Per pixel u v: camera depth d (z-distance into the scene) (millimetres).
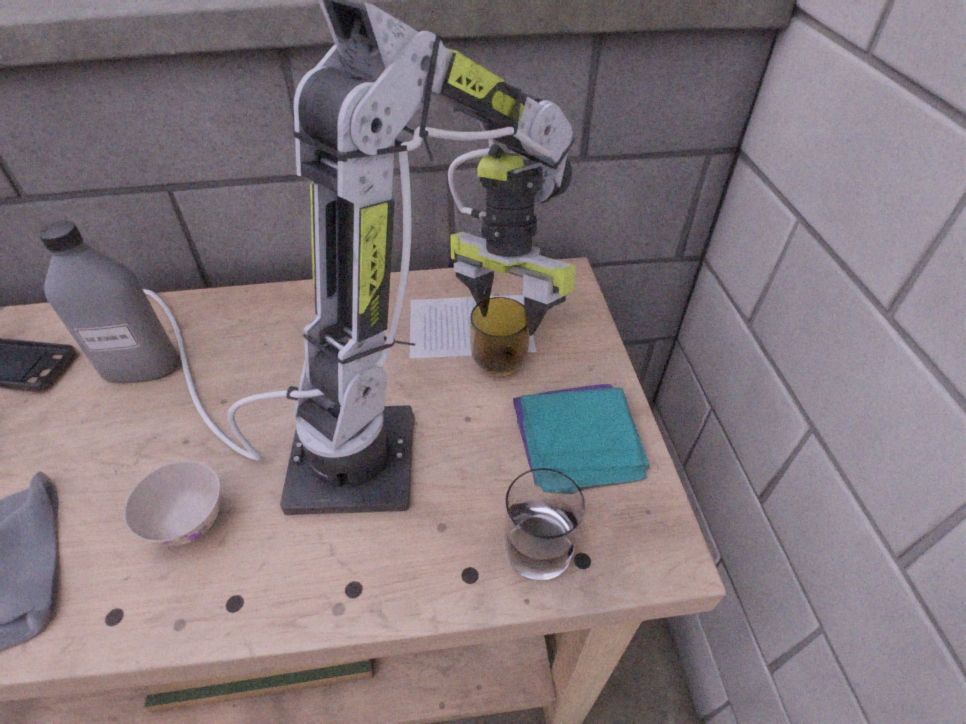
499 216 672
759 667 984
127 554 618
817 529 797
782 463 870
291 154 815
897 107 593
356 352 560
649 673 1333
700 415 1125
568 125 647
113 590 591
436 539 632
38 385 761
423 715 1058
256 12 659
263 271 950
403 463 680
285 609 580
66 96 718
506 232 674
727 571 1082
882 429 662
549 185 691
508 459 702
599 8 703
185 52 679
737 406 982
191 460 640
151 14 645
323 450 609
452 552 622
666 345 1215
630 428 705
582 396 742
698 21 728
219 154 800
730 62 797
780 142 794
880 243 637
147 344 744
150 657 547
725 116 856
